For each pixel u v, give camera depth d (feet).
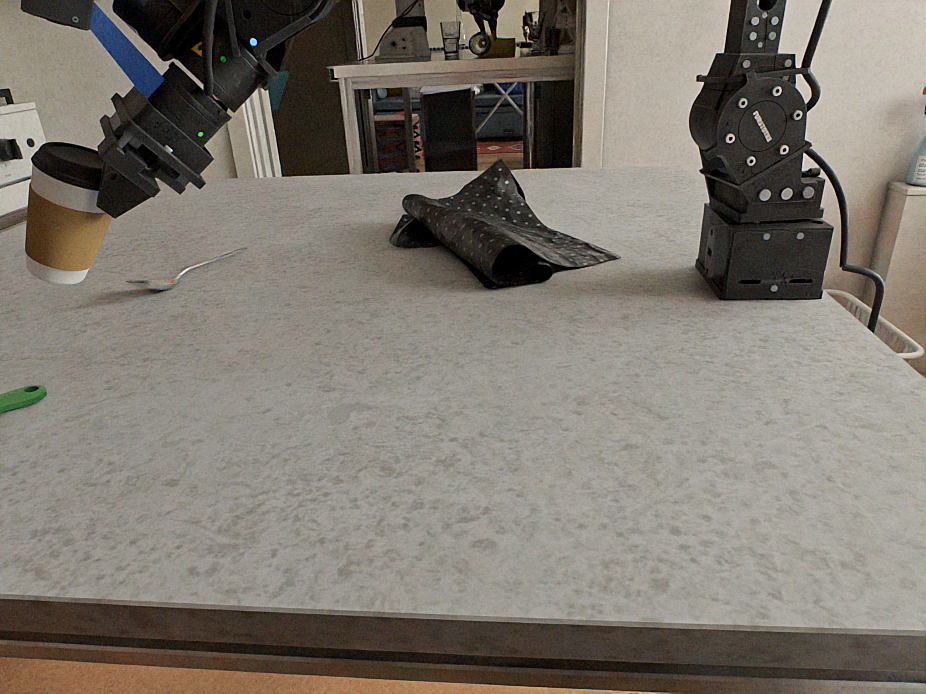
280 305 2.030
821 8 1.573
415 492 1.166
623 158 5.856
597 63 5.479
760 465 1.189
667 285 2.031
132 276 2.363
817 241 1.794
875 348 1.584
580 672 0.991
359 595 0.955
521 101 20.019
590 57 5.462
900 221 5.611
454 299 2.007
